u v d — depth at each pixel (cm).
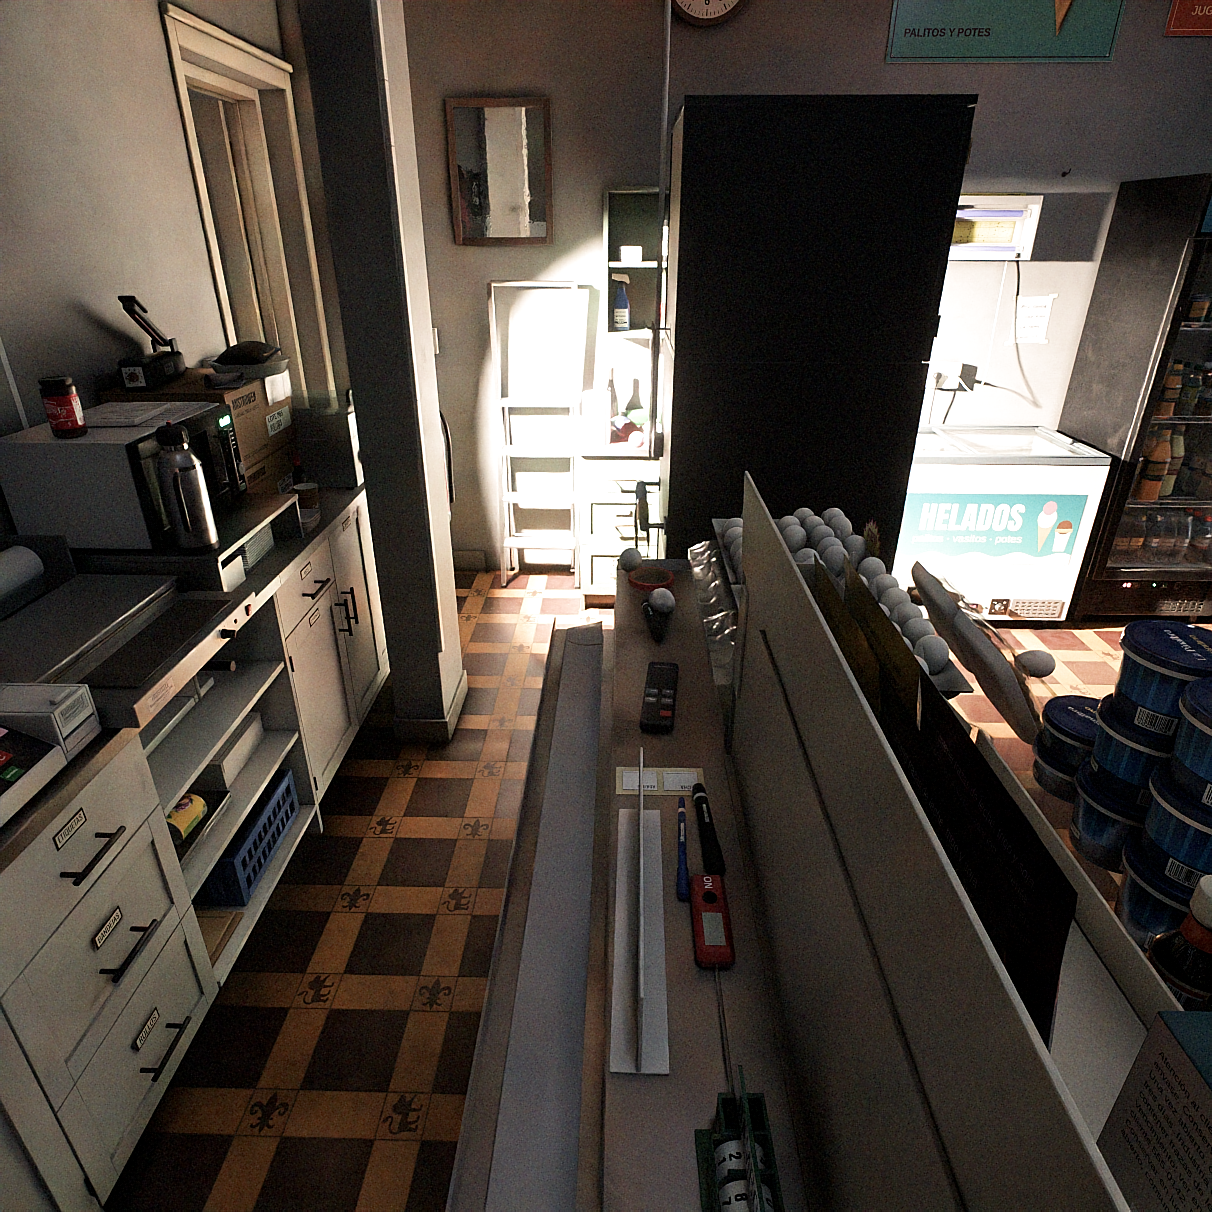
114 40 224.8
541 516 425.0
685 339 182.2
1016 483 341.8
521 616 386.6
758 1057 60.5
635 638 122.9
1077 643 362.0
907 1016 34.4
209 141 336.5
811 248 173.0
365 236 217.1
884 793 36.7
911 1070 33.4
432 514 264.3
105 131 221.4
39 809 124.0
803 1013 56.6
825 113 161.8
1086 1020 62.9
